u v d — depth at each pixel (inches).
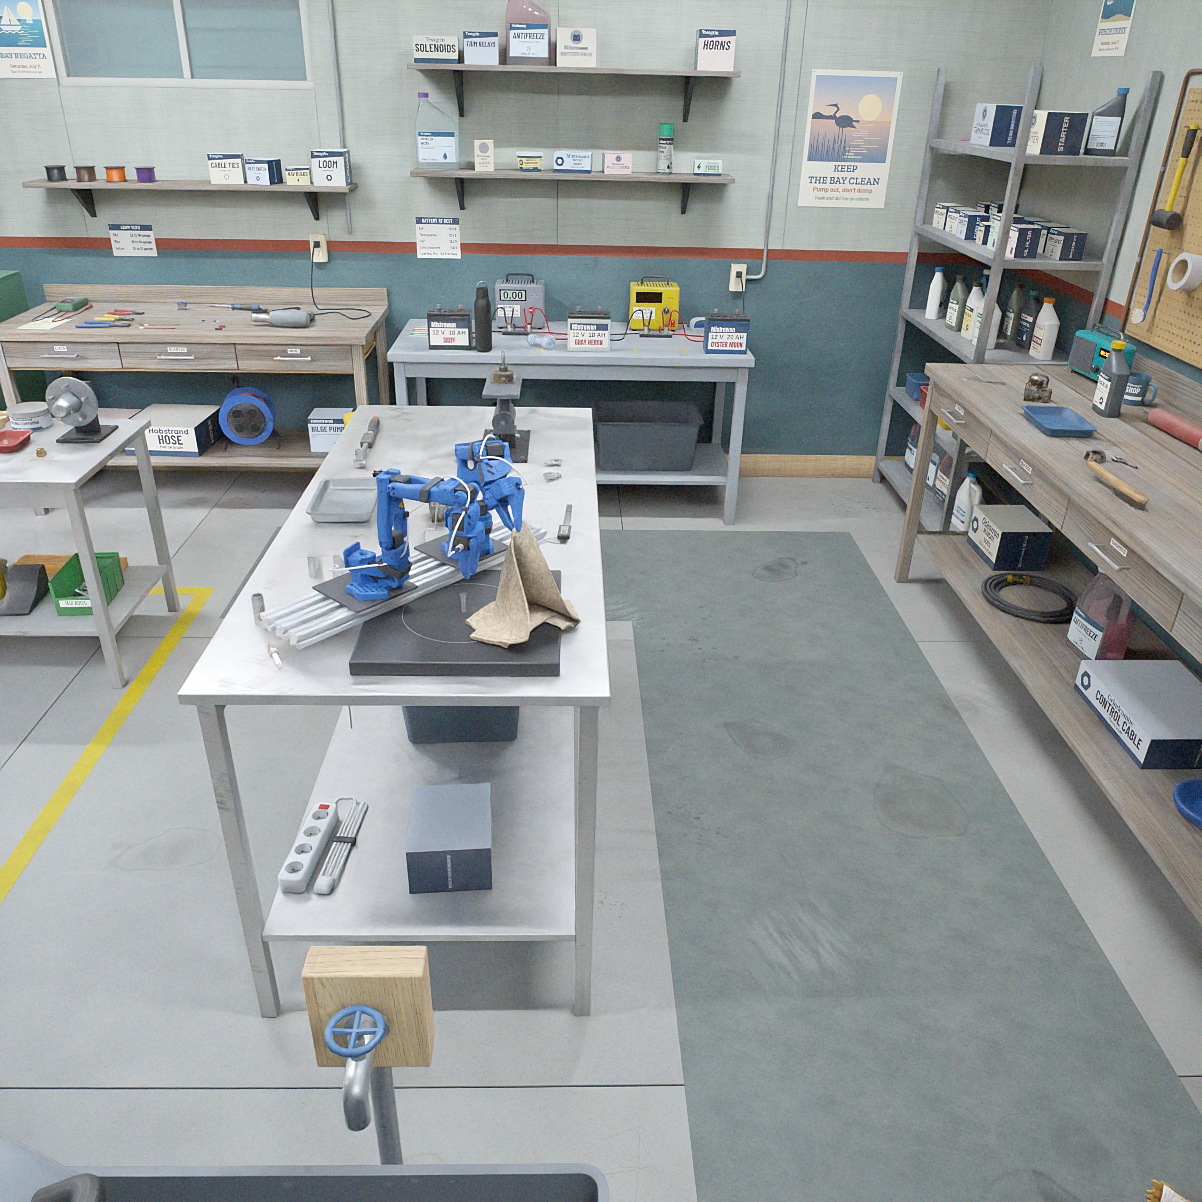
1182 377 127.22
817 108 169.86
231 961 89.53
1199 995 88.43
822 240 180.41
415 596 77.69
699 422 176.48
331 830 90.35
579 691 68.96
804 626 146.98
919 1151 74.96
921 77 168.09
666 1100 78.36
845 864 102.53
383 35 162.97
